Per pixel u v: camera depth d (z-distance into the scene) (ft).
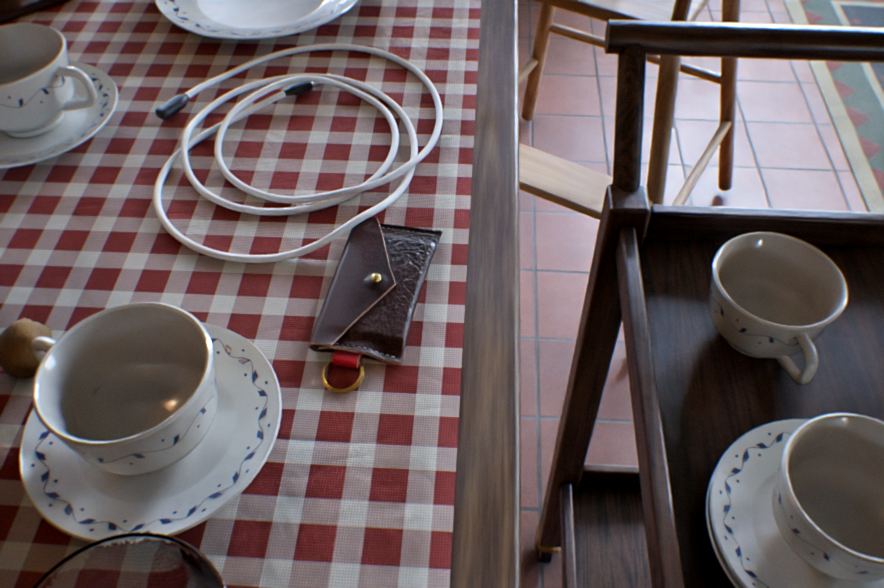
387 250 1.699
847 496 1.503
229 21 2.313
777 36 1.928
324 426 1.447
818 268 1.783
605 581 2.862
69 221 1.808
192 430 1.271
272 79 2.139
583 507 3.051
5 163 1.866
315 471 1.388
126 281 1.685
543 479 4.062
